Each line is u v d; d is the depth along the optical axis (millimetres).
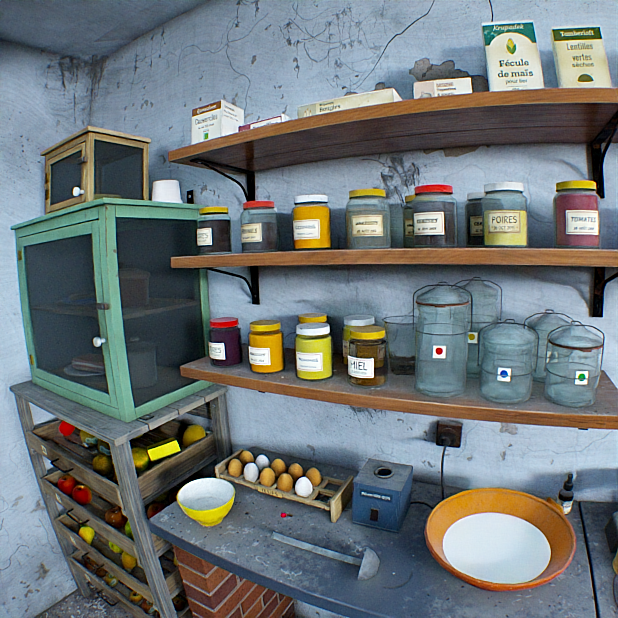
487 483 893
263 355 851
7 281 1172
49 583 1203
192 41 1131
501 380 617
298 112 748
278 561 701
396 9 828
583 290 743
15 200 1177
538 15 682
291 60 978
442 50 801
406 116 625
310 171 1000
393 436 996
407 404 683
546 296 784
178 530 787
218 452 1238
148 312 999
